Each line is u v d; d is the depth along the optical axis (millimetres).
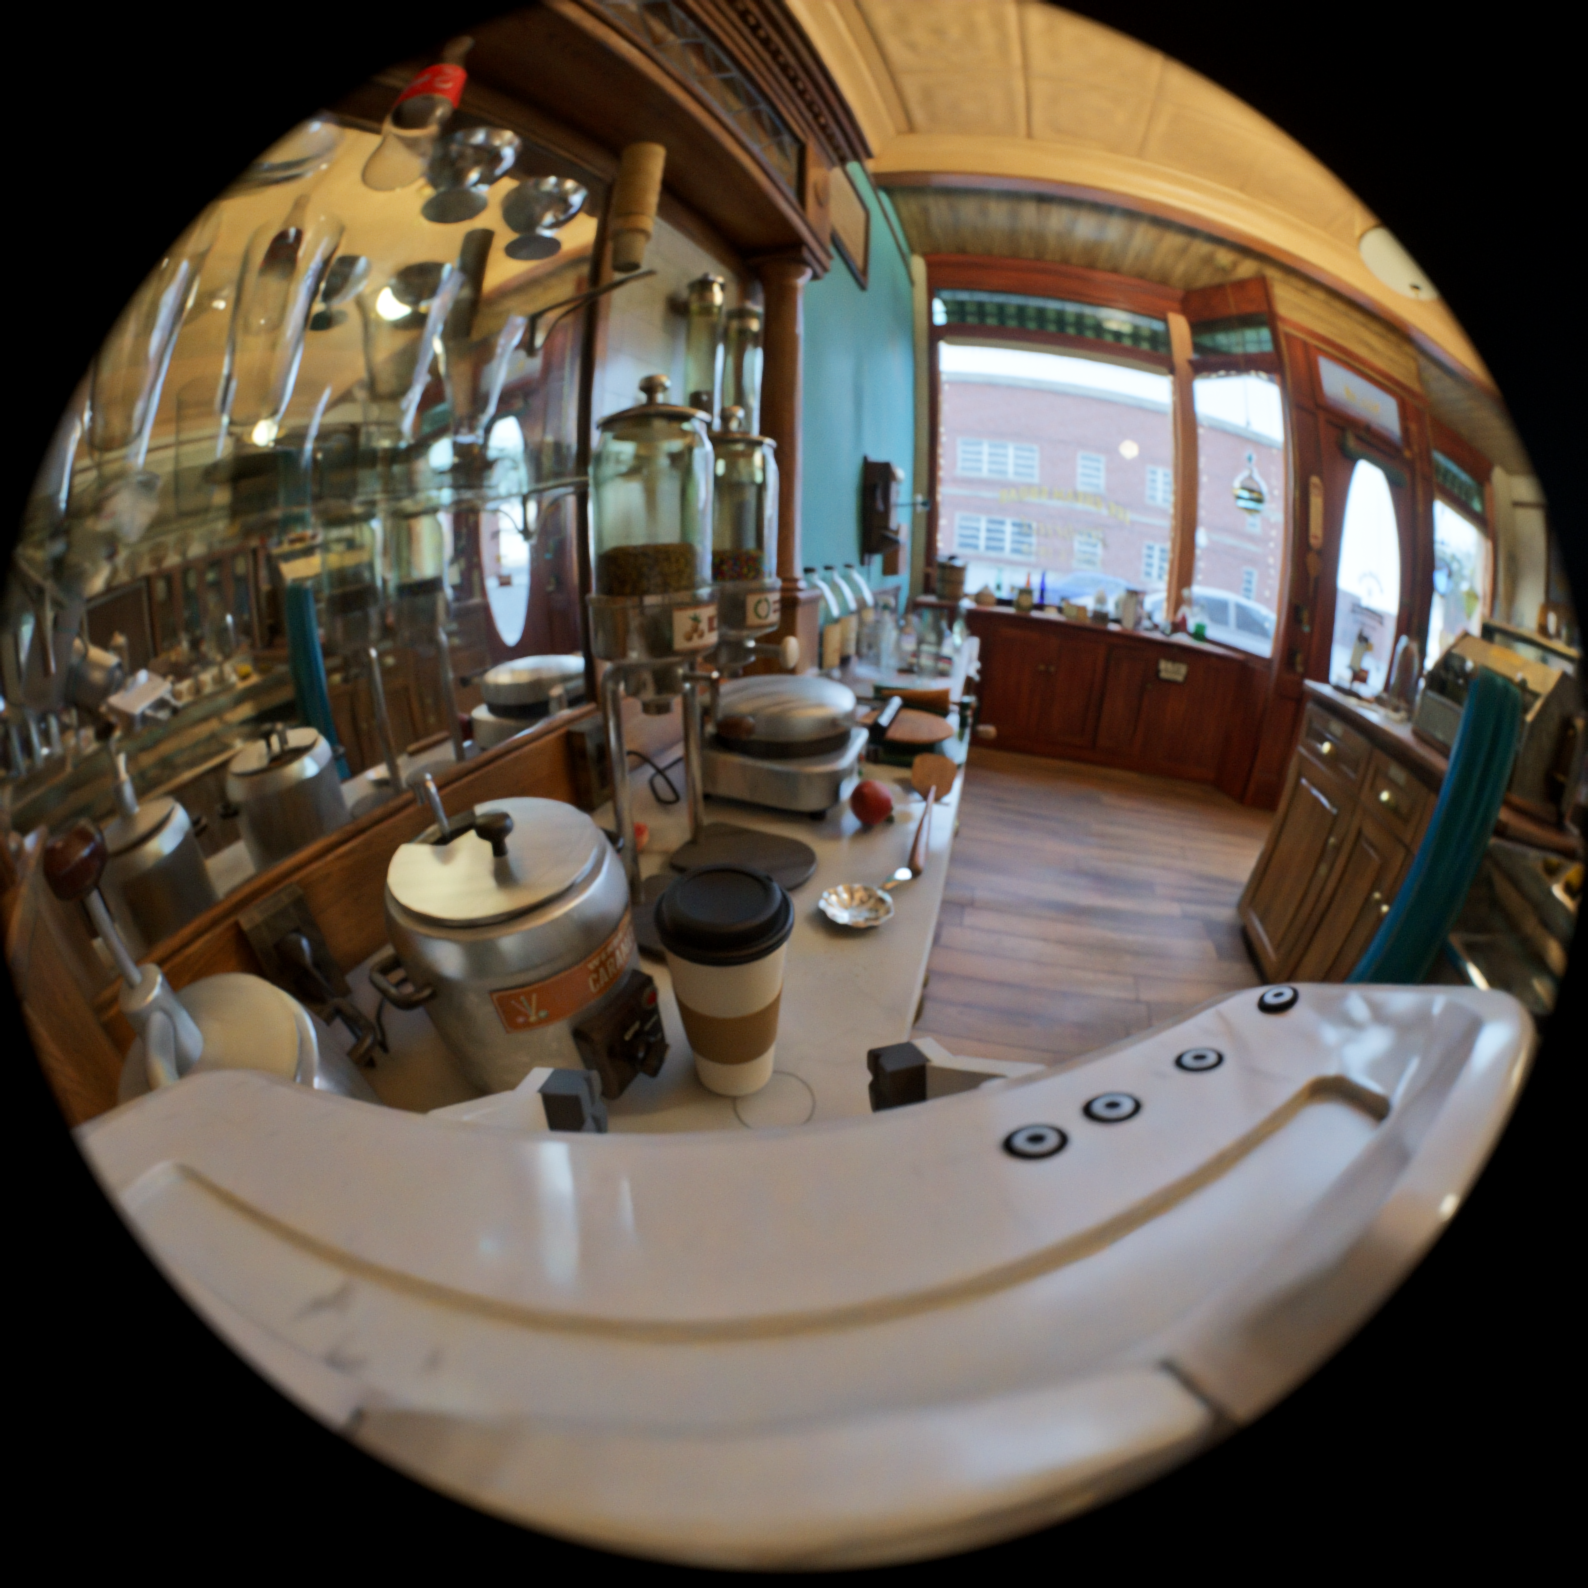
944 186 1744
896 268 2344
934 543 3704
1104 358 2621
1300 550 2058
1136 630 2988
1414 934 478
